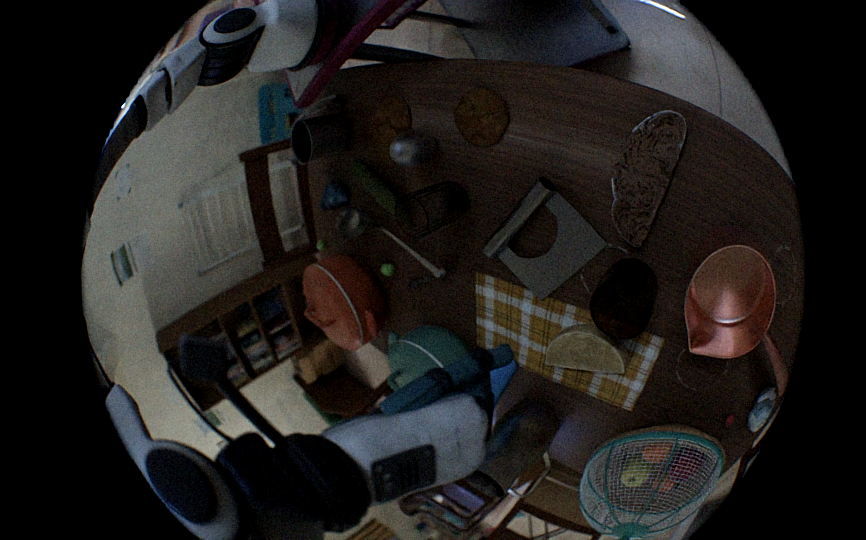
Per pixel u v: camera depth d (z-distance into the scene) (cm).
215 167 193.2
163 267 181.0
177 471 7.3
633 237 35.8
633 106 29.7
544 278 48.5
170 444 8.8
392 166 60.1
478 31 91.0
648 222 33.7
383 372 289.8
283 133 196.3
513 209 45.3
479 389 21.7
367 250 77.5
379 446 15.8
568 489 89.2
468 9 87.6
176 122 146.1
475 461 19.3
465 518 172.4
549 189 42.4
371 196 68.0
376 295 76.3
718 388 33.5
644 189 32.7
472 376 22.1
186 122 154.1
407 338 66.3
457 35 111.1
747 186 22.6
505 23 83.5
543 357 55.7
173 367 187.5
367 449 15.5
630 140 31.0
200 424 239.6
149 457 6.4
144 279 166.4
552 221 44.4
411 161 48.8
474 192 51.0
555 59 81.1
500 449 53.3
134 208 141.1
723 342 28.0
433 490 219.2
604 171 36.3
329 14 35.0
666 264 35.3
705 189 27.7
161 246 174.6
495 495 52.1
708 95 60.8
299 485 11.5
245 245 241.8
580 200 40.3
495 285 56.2
